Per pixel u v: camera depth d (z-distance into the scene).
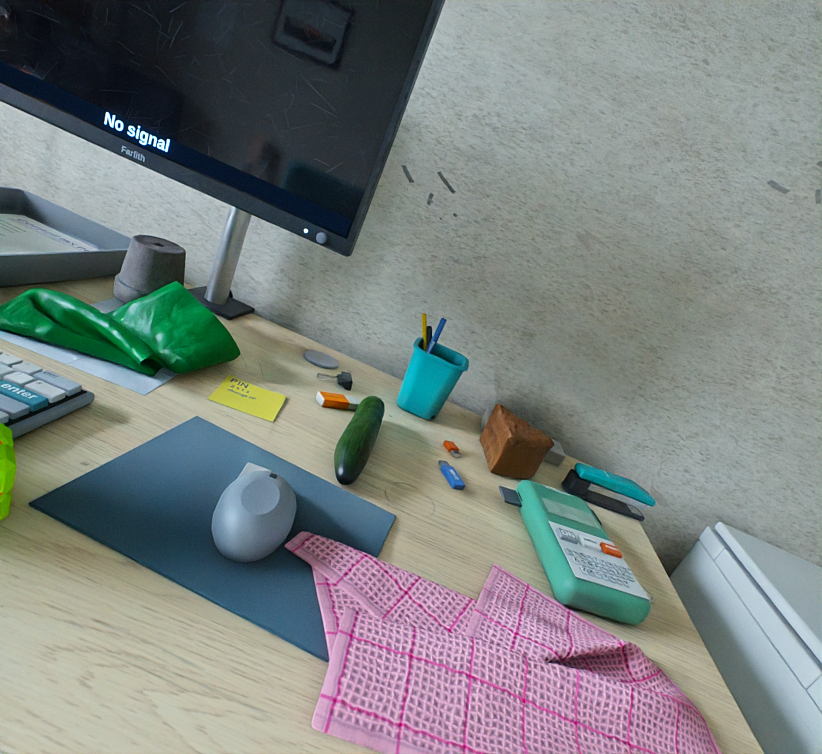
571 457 0.877
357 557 0.407
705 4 0.680
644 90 0.719
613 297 0.811
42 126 0.860
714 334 0.806
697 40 0.693
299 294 0.885
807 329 0.784
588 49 0.714
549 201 0.781
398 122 0.522
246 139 0.544
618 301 0.812
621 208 0.770
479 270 0.829
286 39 0.509
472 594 0.444
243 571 0.361
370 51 0.501
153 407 0.504
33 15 0.538
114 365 0.544
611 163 0.753
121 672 0.271
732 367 0.817
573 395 0.870
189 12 0.515
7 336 0.512
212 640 0.307
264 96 0.528
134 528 0.356
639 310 0.811
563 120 0.745
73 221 0.839
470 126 0.765
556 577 0.487
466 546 0.507
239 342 0.743
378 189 0.813
